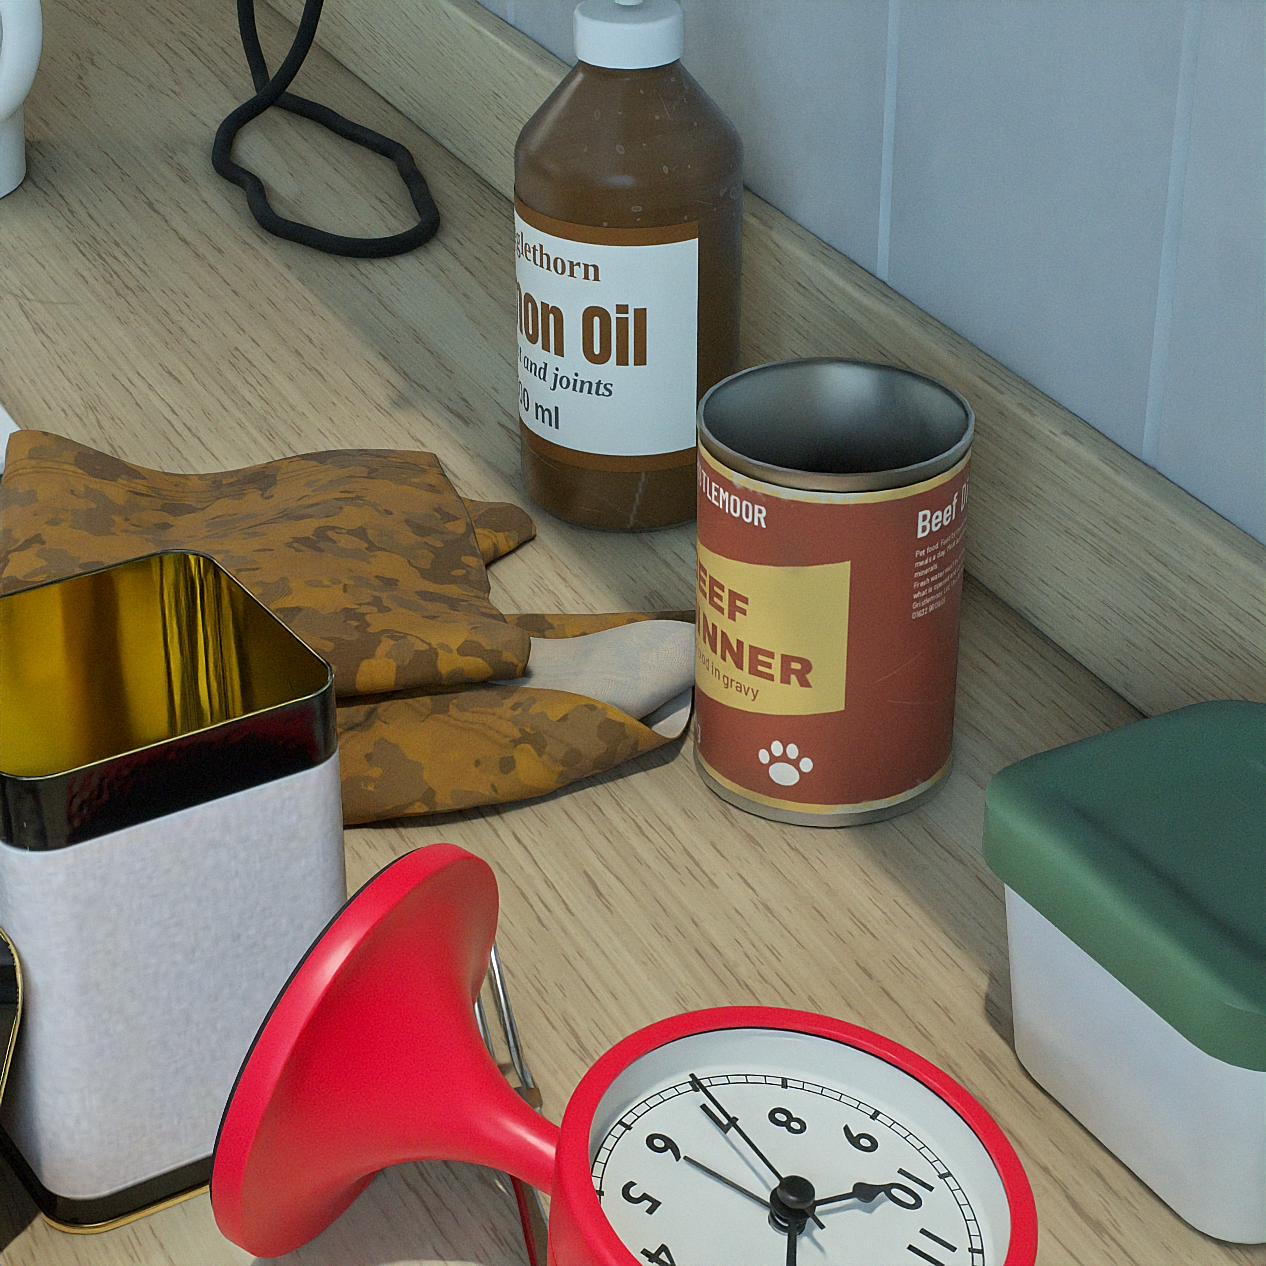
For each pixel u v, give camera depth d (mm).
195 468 986
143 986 623
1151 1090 640
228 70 1357
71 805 592
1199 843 652
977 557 909
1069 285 851
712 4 1023
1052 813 655
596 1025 713
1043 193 852
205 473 977
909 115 914
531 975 731
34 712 673
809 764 780
